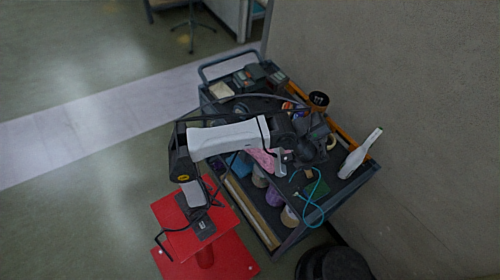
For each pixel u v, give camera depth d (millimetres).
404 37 881
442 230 1089
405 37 878
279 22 1356
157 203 942
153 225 1749
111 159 1984
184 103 2396
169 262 1623
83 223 1701
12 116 2089
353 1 974
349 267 1420
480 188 893
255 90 1346
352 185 1114
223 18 3045
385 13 898
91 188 1838
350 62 1103
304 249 1786
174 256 1646
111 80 2443
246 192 1437
